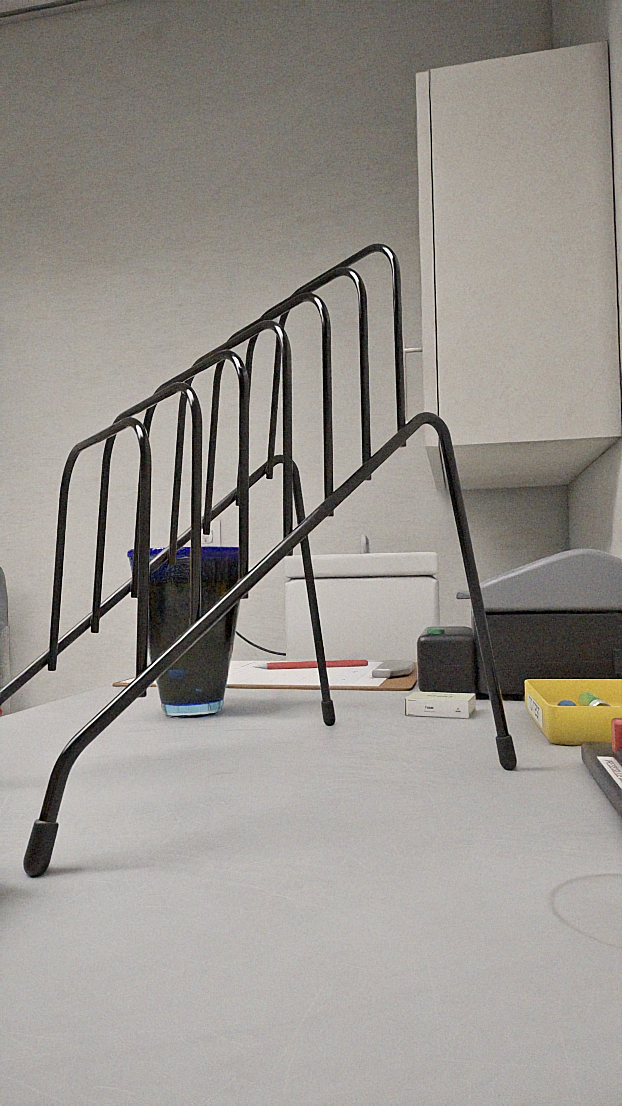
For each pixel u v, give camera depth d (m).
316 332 1.645
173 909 0.235
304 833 0.304
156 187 1.737
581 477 1.346
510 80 1.042
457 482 0.395
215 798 0.357
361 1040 0.166
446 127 1.059
